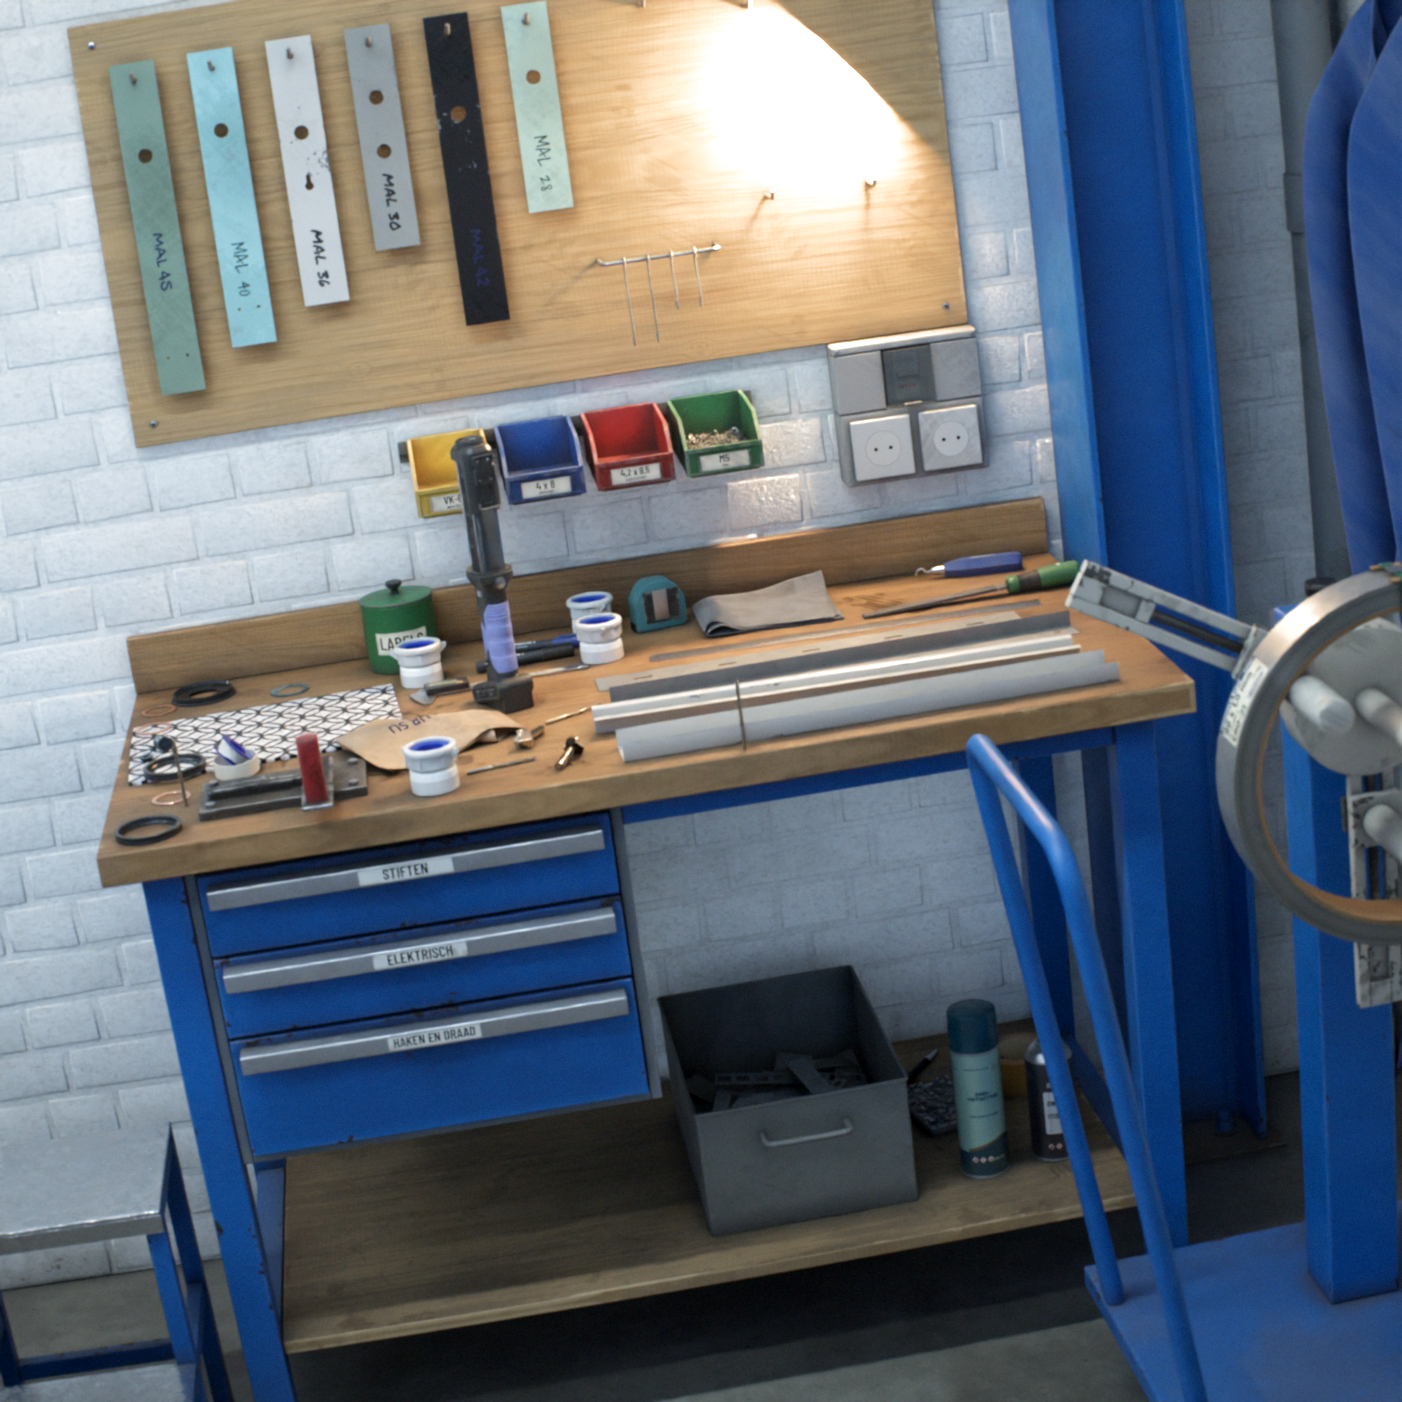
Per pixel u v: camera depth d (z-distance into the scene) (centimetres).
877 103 361.4
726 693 328.9
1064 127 346.0
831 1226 342.9
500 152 356.6
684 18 354.9
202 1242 395.6
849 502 377.8
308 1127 320.1
